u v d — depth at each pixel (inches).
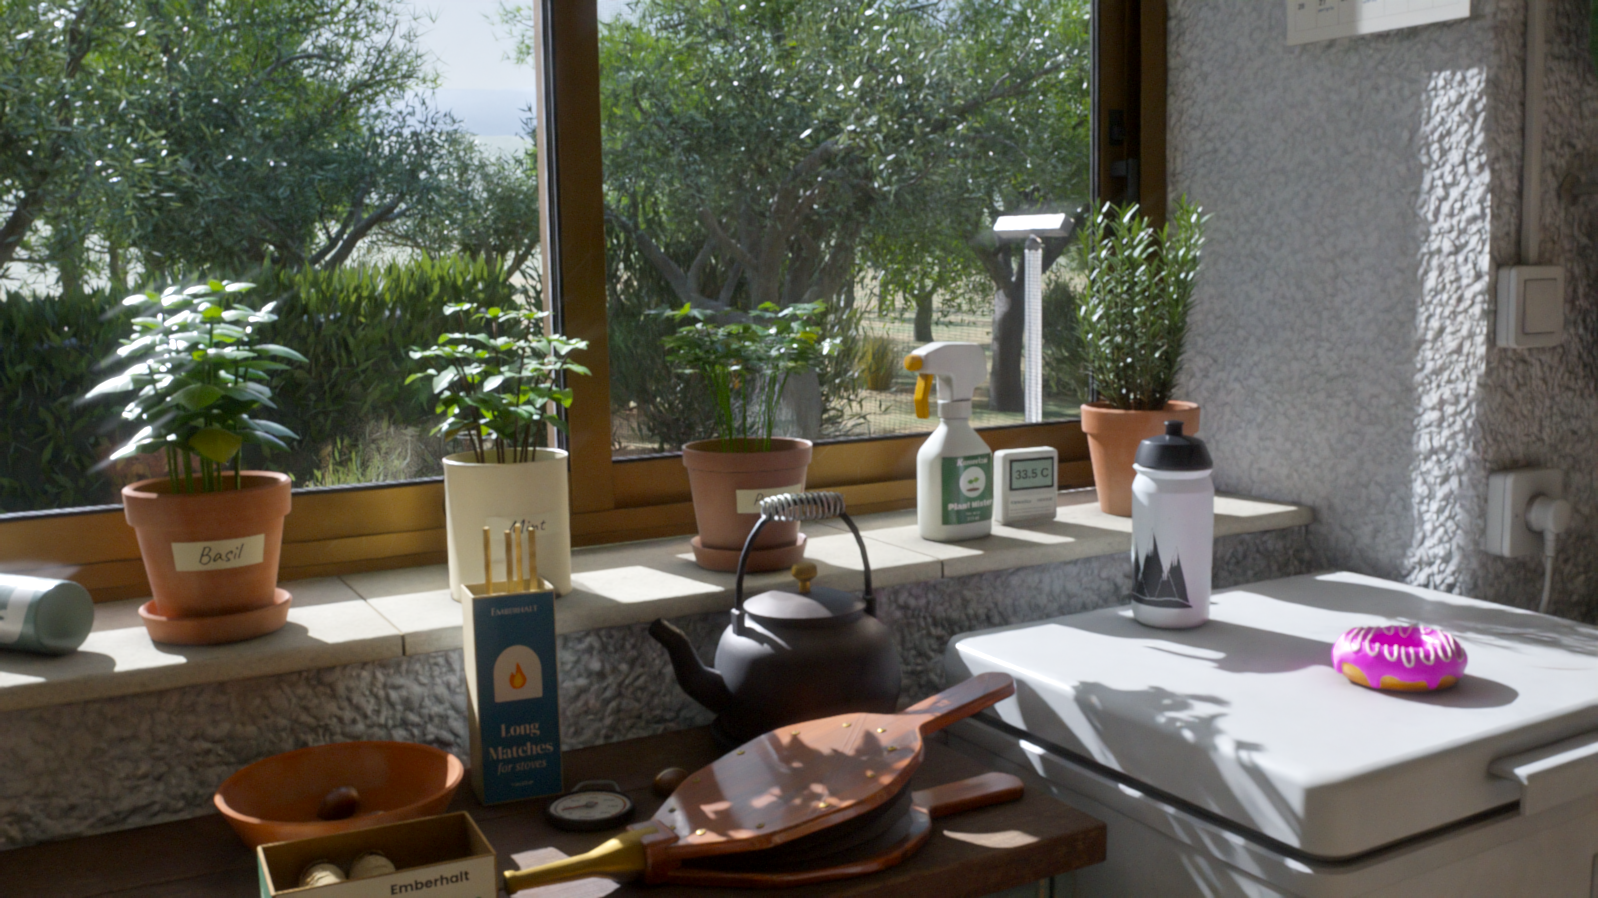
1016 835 40.16
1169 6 69.60
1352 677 44.53
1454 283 57.02
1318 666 46.82
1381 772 37.40
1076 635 51.39
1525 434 57.84
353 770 42.35
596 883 37.48
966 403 57.42
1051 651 49.36
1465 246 56.45
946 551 55.65
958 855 38.88
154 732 42.19
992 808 42.20
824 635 45.40
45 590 41.65
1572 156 57.70
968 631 56.53
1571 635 49.76
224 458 41.92
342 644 43.67
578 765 46.53
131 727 41.86
